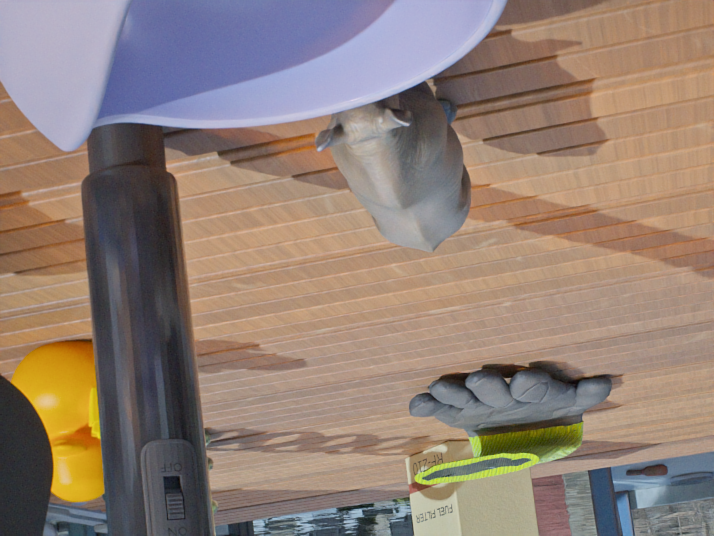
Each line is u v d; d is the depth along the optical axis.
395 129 0.412
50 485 0.089
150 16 0.350
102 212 0.465
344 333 0.833
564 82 0.503
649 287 0.818
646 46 0.481
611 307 0.859
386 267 0.707
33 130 0.486
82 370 0.751
